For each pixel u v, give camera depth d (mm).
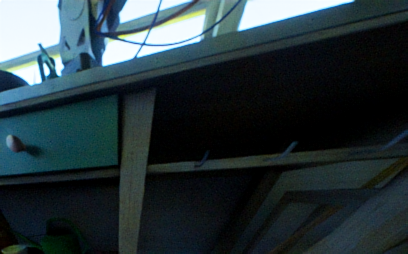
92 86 210
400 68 195
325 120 338
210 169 261
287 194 501
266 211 635
